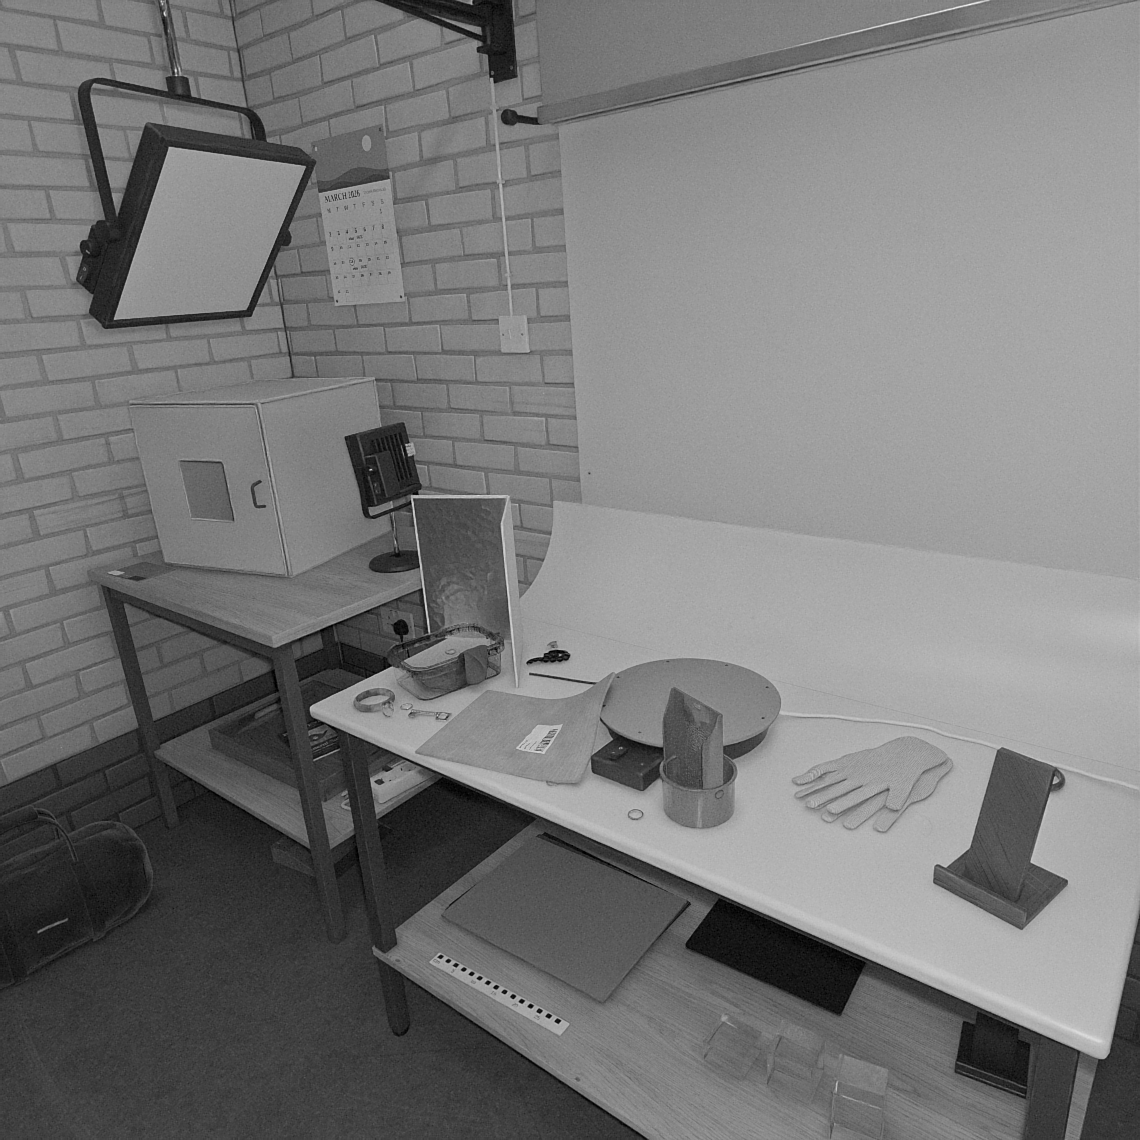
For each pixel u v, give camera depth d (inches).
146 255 50.50
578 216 70.59
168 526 83.76
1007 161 50.69
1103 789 42.93
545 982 60.61
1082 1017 30.28
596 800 44.90
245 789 84.51
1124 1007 62.15
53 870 75.88
